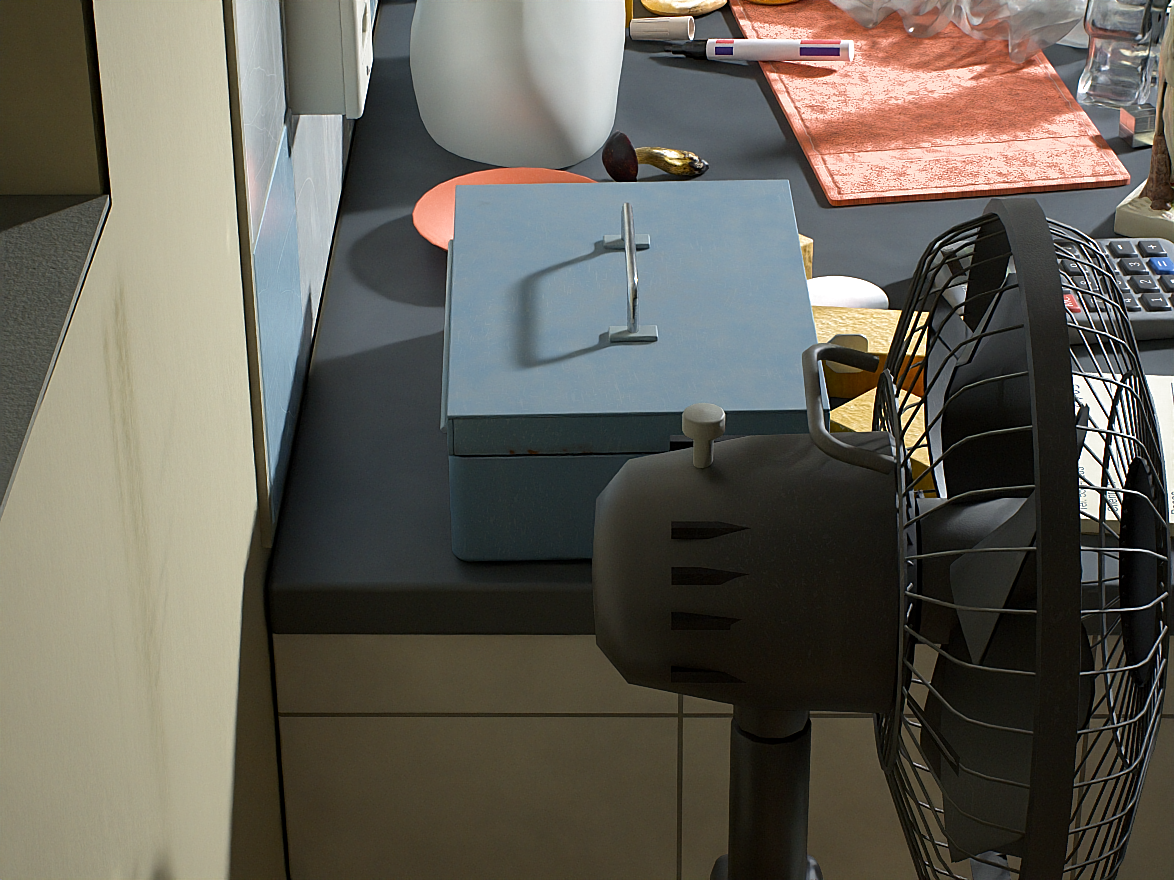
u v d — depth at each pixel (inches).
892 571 46.10
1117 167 71.84
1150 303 64.83
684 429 46.95
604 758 59.01
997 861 51.07
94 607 39.35
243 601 54.24
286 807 59.76
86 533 38.74
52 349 36.62
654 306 59.17
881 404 50.73
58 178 40.27
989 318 46.44
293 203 60.13
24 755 34.98
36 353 36.54
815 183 71.62
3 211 39.92
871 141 73.24
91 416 39.03
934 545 47.29
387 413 62.37
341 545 57.99
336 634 57.63
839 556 46.19
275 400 57.19
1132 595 49.95
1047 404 42.97
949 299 65.18
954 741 46.76
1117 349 64.44
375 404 62.70
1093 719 58.34
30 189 40.36
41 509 35.85
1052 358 43.34
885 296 66.13
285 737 58.88
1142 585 49.46
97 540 39.53
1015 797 45.43
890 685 46.92
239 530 53.69
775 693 47.23
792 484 46.68
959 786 46.56
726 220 62.42
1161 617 46.57
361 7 59.53
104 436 39.98
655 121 74.76
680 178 71.93
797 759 49.68
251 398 55.29
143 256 43.04
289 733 58.83
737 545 46.35
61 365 36.99
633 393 56.20
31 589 35.30
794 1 80.72
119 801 41.29
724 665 46.85
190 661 47.73
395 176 72.18
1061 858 43.88
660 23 78.64
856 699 47.25
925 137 73.41
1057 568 42.37
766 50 77.11
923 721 44.83
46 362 36.34
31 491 35.26
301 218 61.62
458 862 60.37
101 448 39.77
